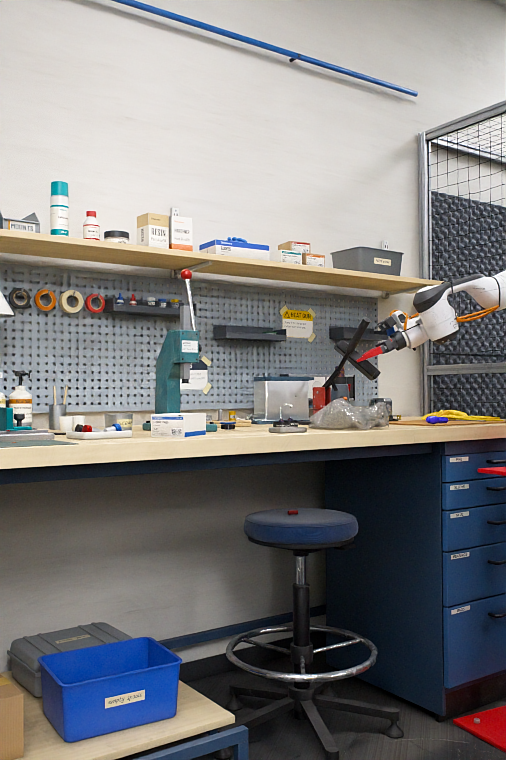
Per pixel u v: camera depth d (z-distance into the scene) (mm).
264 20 2834
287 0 2899
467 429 2248
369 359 3079
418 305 2306
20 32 2301
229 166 2732
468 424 2363
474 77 3533
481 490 2326
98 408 2397
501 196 3634
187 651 2599
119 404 2439
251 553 2759
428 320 2309
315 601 2929
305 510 2325
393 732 2170
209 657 2644
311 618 2916
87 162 2418
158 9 2513
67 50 2386
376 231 3151
